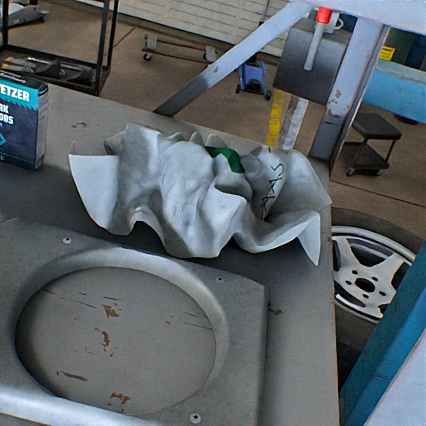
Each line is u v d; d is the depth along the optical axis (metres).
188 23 6.333
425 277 1.140
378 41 0.697
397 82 0.982
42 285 0.475
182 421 0.377
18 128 0.588
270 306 0.520
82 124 0.729
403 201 4.167
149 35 5.565
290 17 0.706
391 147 4.252
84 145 0.686
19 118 0.581
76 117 0.741
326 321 0.520
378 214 3.911
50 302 0.463
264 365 0.459
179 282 0.512
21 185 0.589
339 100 0.753
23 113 0.577
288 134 1.121
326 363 0.476
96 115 0.759
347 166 4.435
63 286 0.482
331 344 0.496
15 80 0.567
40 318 0.447
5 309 0.424
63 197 0.588
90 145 0.689
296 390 0.445
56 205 0.574
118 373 0.420
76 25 5.750
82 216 0.568
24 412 0.370
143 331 0.460
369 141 4.953
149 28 6.210
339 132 0.777
